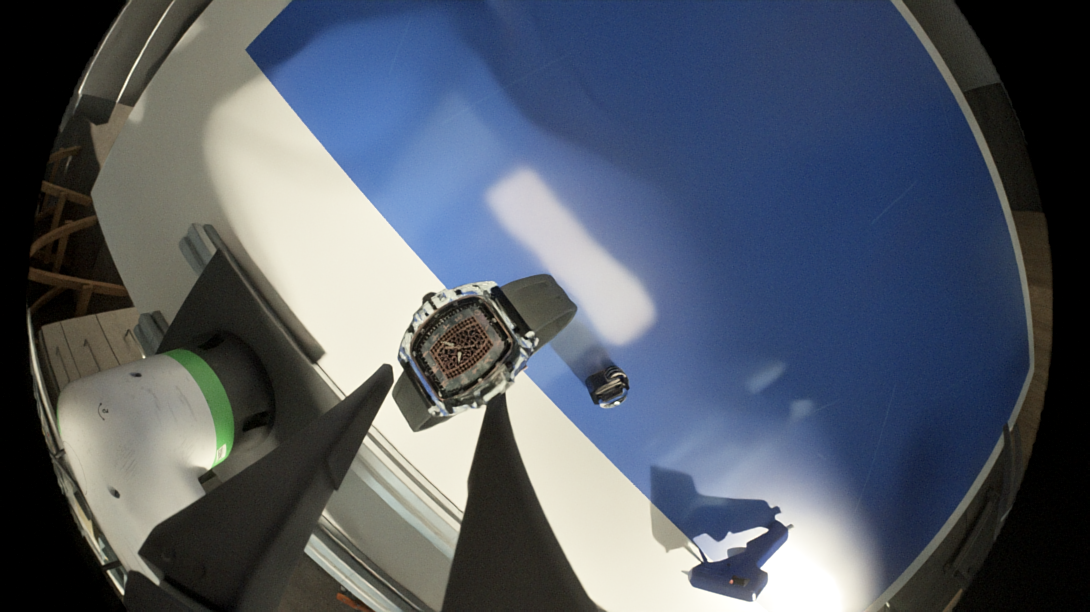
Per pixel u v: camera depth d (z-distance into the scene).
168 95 0.405
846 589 0.495
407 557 0.478
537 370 0.447
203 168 0.420
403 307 0.440
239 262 0.434
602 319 0.440
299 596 1.319
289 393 0.404
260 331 0.397
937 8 0.335
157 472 0.220
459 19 0.402
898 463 0.466
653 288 0.437
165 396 0.262
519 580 0.080
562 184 0.424
